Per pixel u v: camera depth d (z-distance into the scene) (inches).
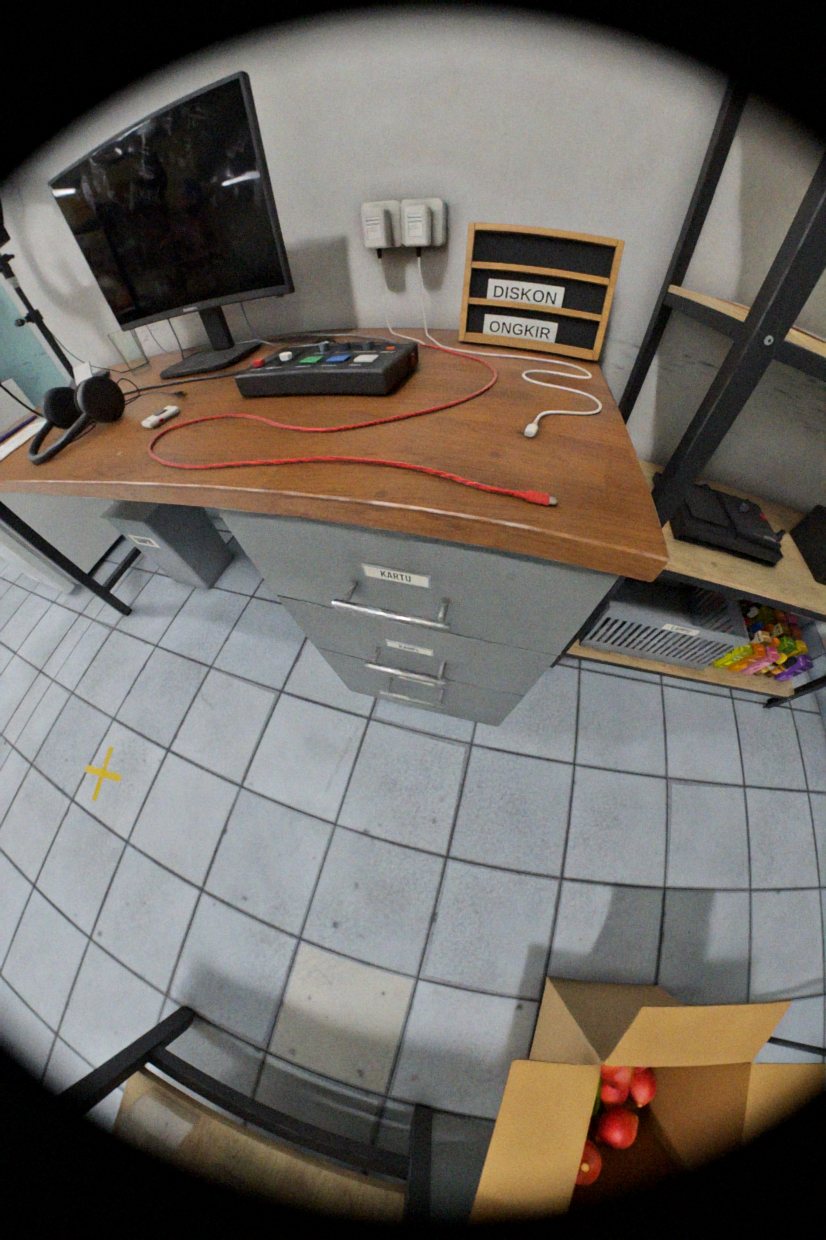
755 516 20.42
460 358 17.26
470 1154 11.86
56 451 12.99
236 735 32.61
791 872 22.65
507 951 21.98
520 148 11.19
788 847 24.15
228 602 42.60
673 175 10.17
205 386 16.77
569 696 35.56
